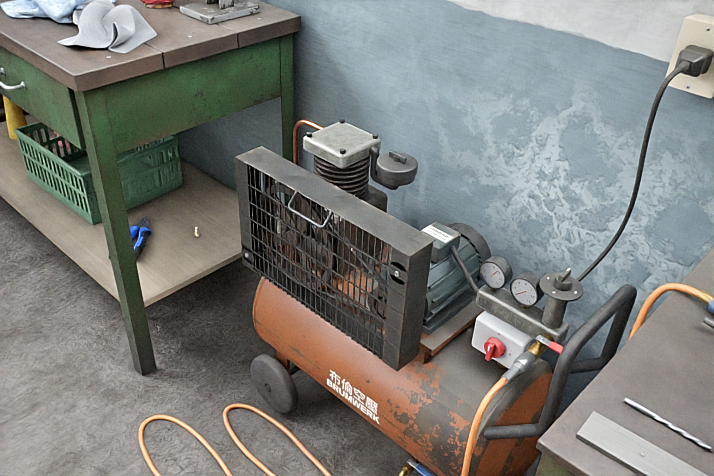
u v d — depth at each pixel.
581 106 1.152
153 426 1.554
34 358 1.712
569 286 1.046
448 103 1.351
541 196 1.285
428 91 1.374
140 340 1.617
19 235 2.139
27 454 1.479
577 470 0.657
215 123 1.990
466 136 1.353
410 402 1.246
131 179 1.857
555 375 0.990
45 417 1.562
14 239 2.121
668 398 0.733
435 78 1.348
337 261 1.193
